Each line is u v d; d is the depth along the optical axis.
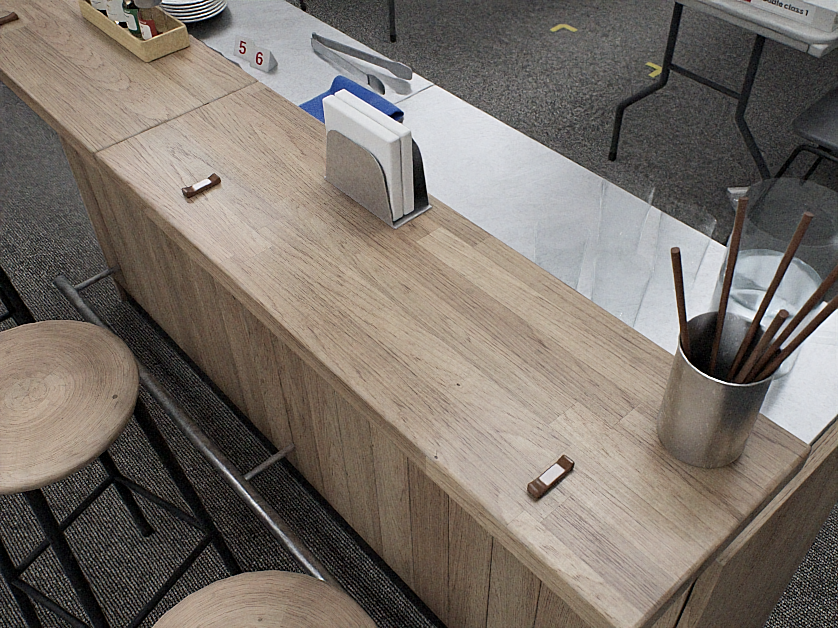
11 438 1.208
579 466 0.783
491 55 3.397
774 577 1.266
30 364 1.306
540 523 0.743
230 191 1.086
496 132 1.429
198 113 1.216
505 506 0.756
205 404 2.190
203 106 1.229
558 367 0.867
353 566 1.864
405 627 1.765
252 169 1.118
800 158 2.867
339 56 1.570
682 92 3.172
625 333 0.898
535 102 3.149
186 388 2.229
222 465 1.799
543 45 3.443
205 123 1.197
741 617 1.249
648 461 0.785
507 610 1.379
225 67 1.305
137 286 2.221
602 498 0.759
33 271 2.564
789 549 1.203
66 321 1.371
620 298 1.147
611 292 1.155
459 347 0.890
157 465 2.062
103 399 1.253
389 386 0.855
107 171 1.146
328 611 1.016
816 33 1.960
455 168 1.361
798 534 1.180
